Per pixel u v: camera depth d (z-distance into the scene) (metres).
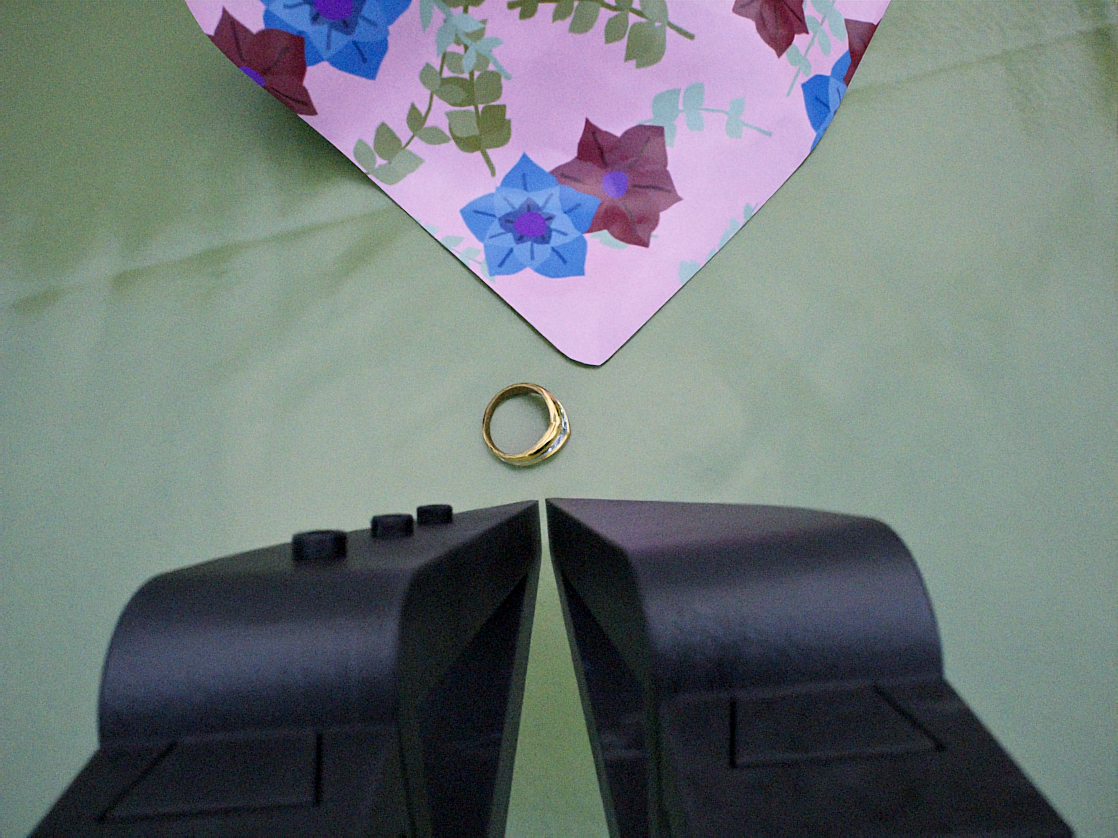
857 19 0.220
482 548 0.075
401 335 0.190
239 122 0.205
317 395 0.185
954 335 0.198
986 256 0.205
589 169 0.201
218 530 0.175
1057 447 0.191
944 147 0.214
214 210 0.198
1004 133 0.217
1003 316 0.200
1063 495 0.187
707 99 0.201
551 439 0.176
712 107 0.201
